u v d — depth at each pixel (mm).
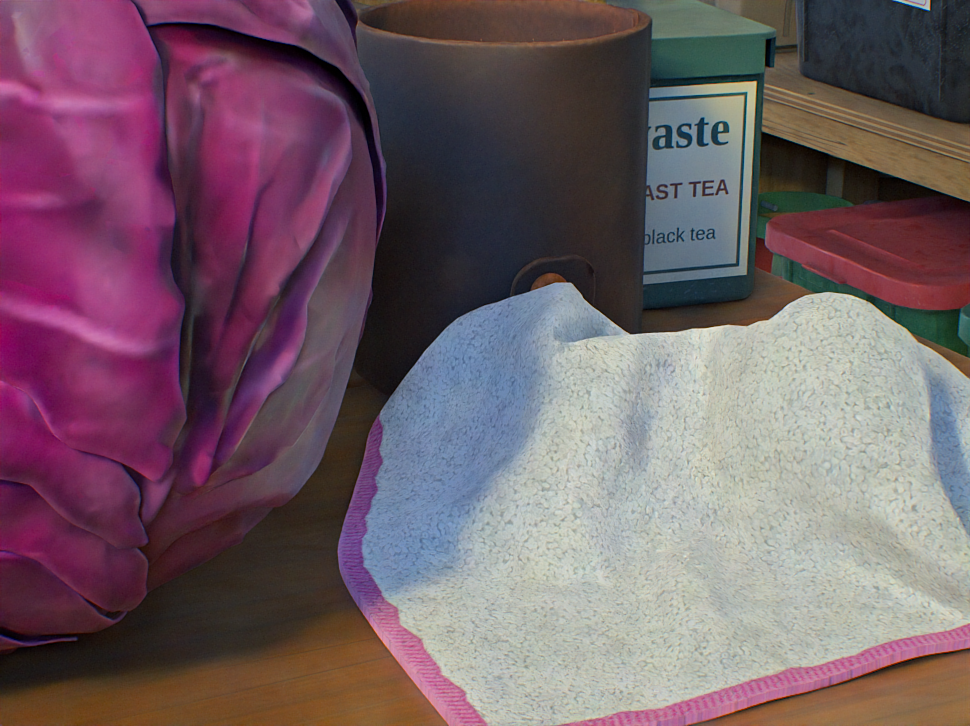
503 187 484
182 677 377
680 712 362
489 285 491
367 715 364
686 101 573
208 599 409
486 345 459
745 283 597
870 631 391
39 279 303
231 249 321
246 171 321
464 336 463
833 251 2206
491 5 540
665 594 398
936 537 387
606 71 485
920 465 392
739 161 584
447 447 451
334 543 435
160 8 314
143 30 310
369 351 518
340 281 348
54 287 304
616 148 494
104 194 305
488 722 358
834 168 2929
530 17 540
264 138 324
